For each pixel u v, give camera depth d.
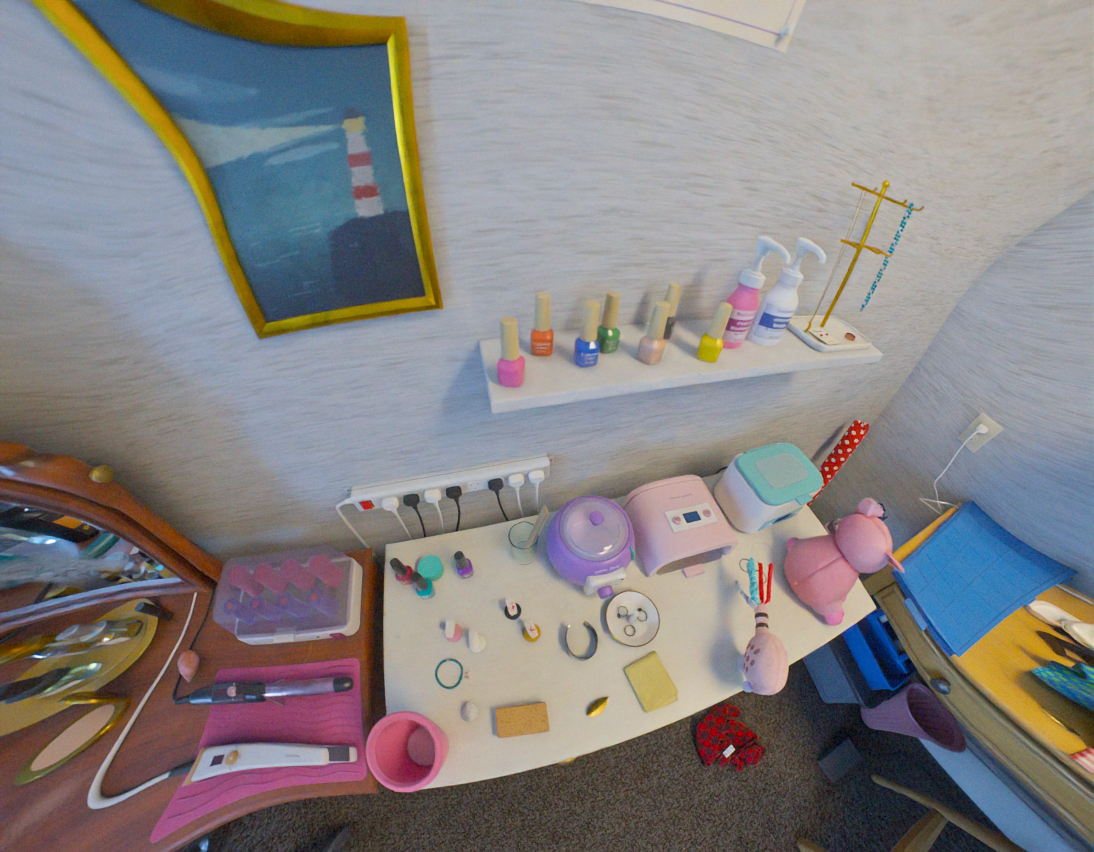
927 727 0.774
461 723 0.455
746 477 0.647
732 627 0.565
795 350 0.486
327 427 0.496
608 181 0.353
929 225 0.475
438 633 0.549
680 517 0.625
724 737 0.921
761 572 0.553
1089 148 0.444
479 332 0.455
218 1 0.165
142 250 0.243
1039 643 0.494
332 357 0.419
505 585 0.615
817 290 0.547
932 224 0.474
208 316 0.322
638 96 0.288
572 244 0.399
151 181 0.213
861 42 0.264
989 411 0.661
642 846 0.725
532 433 0.632
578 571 0.560
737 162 0.359
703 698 0.484
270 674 0.460
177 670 0.426
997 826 0.758
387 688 0.480
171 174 0.214
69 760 0.357
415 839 0.714
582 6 0.213
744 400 0.737
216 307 0.320
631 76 0.271
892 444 1.008
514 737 0.446
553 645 0.545
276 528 0.637
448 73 0.238
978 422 0.689
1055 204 0.516
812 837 0.713
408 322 0.416
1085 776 0.398
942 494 0.824
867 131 0.333
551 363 0.426
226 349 0.359
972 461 0.719
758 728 0.962
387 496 0.608
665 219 0.400
